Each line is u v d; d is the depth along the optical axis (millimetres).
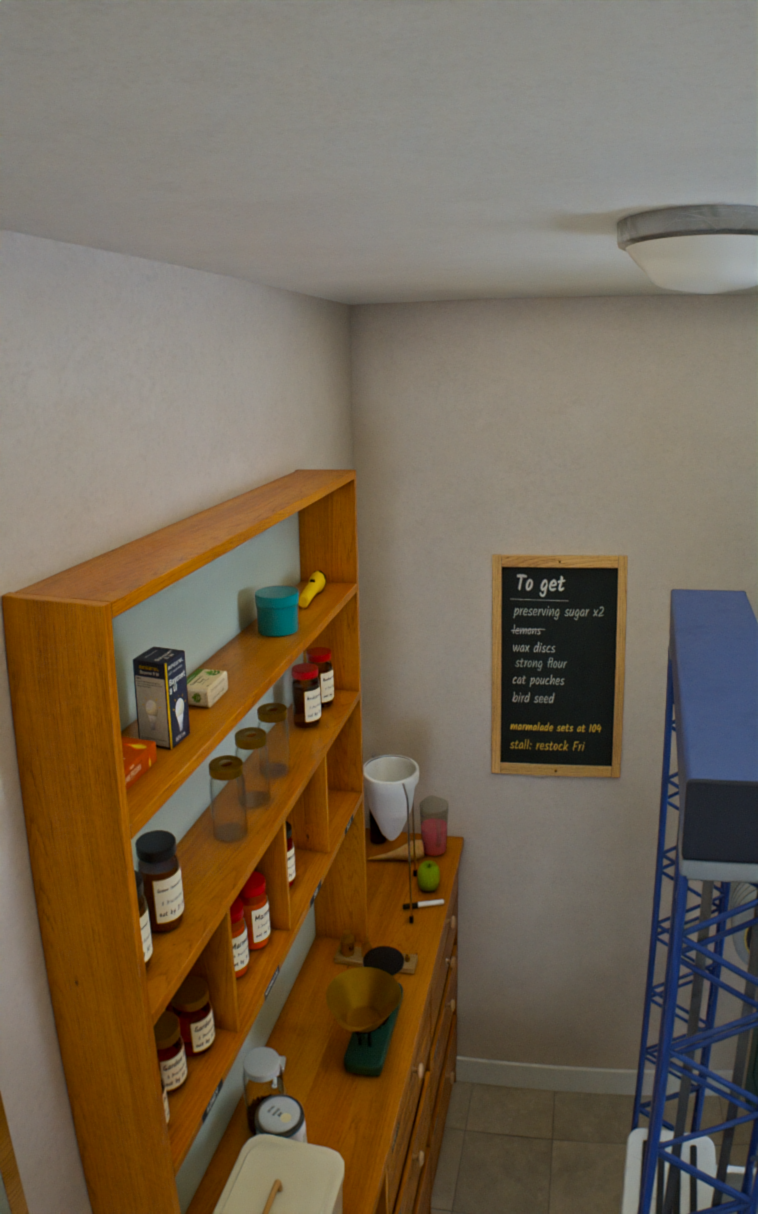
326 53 479
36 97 504
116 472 1243
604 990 2627
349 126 640
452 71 517
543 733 2604
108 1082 983
